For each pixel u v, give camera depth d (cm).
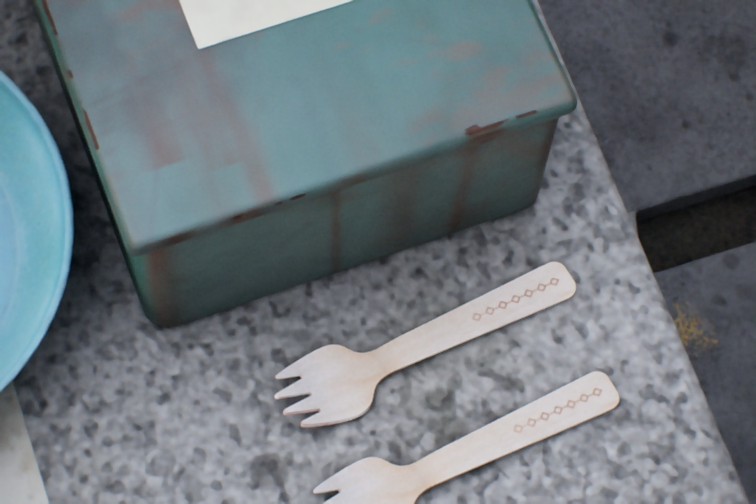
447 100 58.3
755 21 151.2
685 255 146.2
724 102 148.5
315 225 59.9
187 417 62.2
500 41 59.1
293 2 59.3
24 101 63.2
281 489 61.4
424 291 64.1
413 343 63.0
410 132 57.9
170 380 62.6
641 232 146.7
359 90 58.3
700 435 62.6
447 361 63.2
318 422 61.6
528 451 62.2
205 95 58.1
